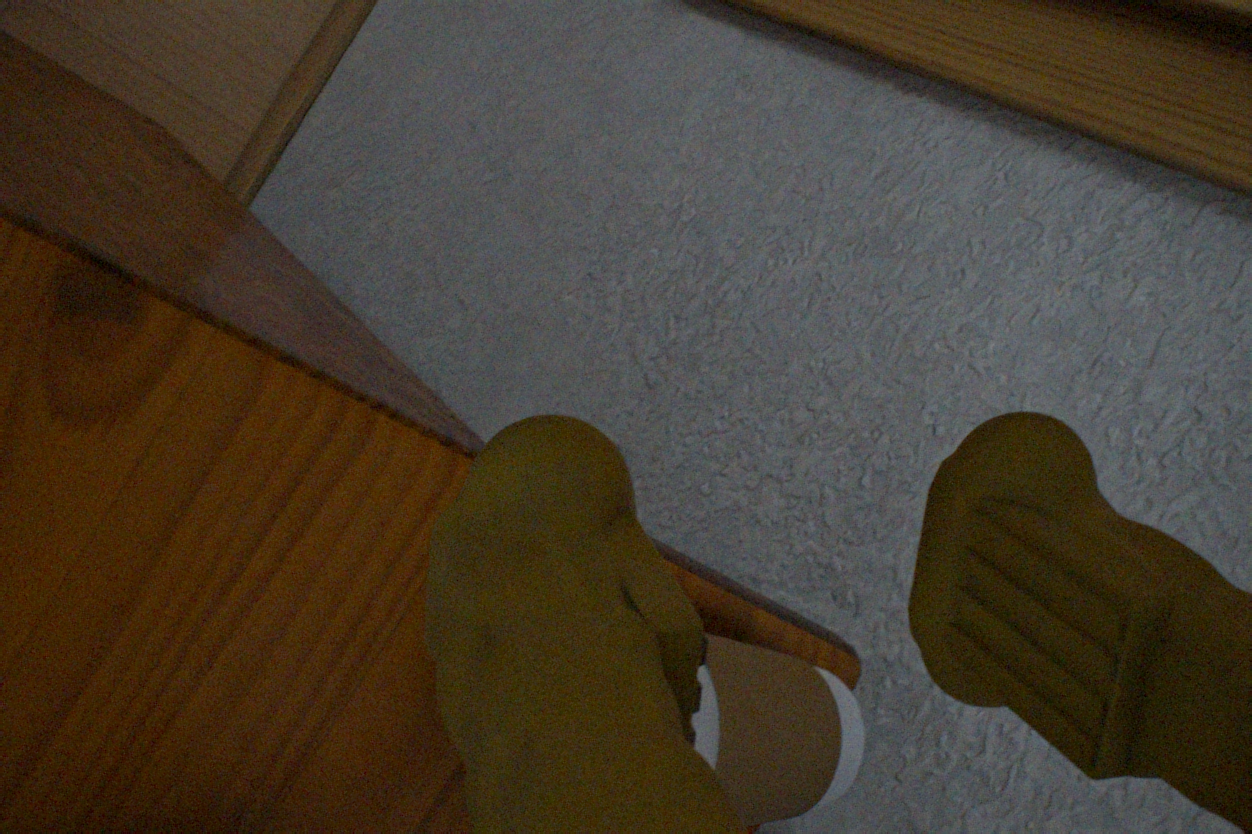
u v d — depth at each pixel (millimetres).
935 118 679
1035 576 181
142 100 1103
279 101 1138
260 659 431
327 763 456
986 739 542
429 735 470
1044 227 613
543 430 173
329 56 1111
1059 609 178
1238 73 561
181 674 421
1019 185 631
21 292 362
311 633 436
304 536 423
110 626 406
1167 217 575
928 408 618
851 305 670
